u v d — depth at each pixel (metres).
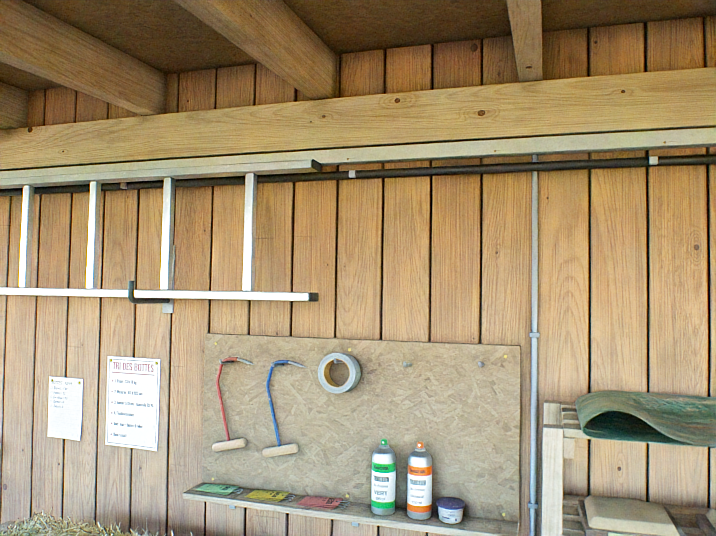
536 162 1.605
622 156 1.567
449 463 1.647
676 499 1.490
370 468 1.713
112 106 2.069
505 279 1.643
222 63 1.903
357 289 1.770
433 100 1.680
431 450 1.663
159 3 1.469
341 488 1.737
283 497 1.722
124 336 2.010
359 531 1.735
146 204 2.007
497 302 1.647
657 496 1.504
